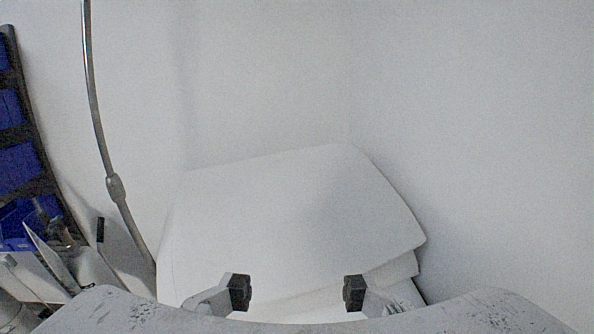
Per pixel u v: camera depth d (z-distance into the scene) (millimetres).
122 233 635
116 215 603
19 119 308
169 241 403
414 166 460
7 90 256
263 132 671
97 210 567
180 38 481
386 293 86
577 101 113
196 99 569
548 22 119
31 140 359
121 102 486
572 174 128
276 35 563
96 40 377
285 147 713
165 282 336
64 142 439
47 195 435
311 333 57
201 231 362
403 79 447
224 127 628
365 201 444
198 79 548
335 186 474
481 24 216
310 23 573
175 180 639
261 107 639
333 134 746
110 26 379
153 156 585
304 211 420
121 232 633
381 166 592
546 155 162
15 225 314
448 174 361
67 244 352
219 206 415
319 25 583
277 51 584
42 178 431
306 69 631
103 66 419
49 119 388
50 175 432
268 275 306
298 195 456
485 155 271
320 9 561
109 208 584
